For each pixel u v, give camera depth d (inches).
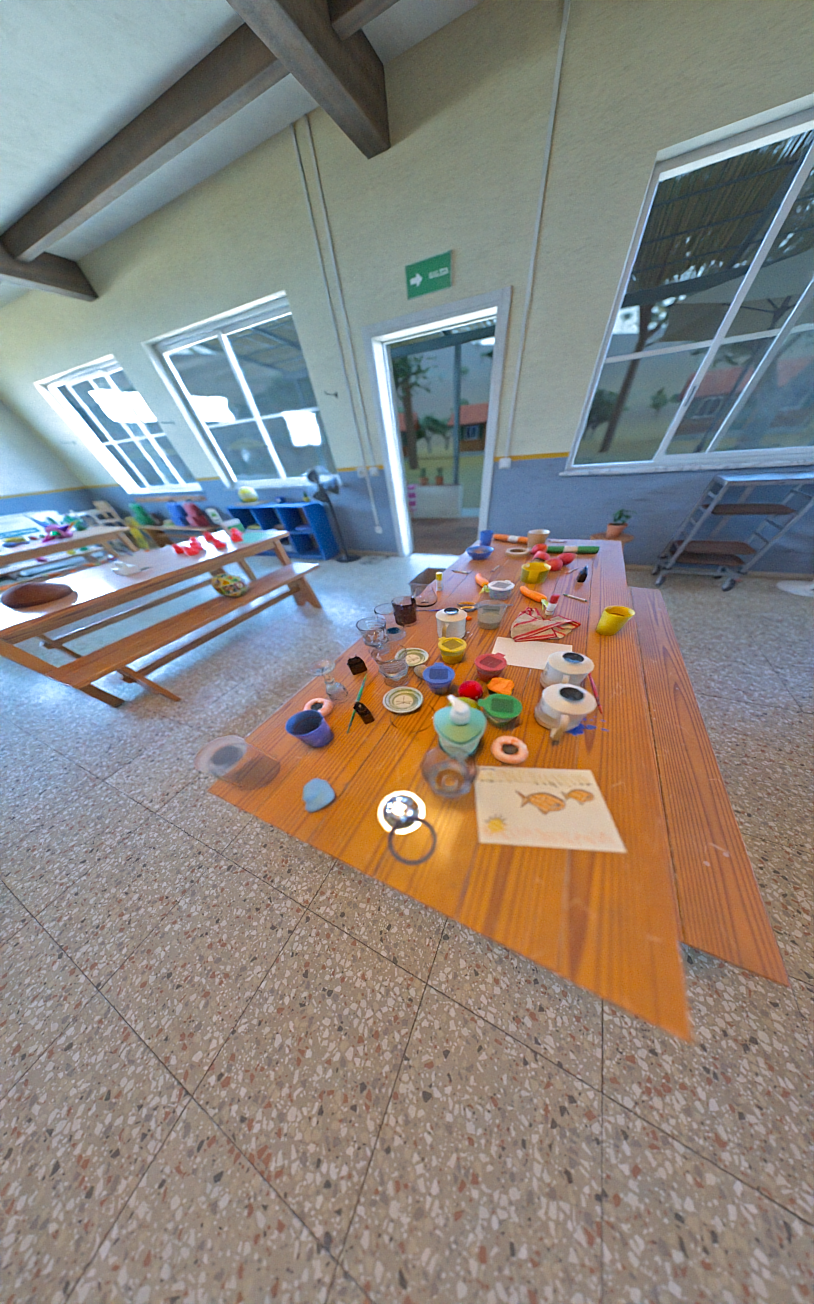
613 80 46.40
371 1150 22.44
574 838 17.04
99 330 106.18
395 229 65.25
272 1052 26.50
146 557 79.43
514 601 41.70
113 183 63.87
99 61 47.81
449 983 29.02
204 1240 20.32
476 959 30.20
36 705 69.97
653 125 47.90
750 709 52.68
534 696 26.48
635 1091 23.56
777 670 59.94
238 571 141.53
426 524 190.23
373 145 56.81
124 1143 23.49
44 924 35.46
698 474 79.31
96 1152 23.28
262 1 37.51
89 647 91.32
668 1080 23.83
